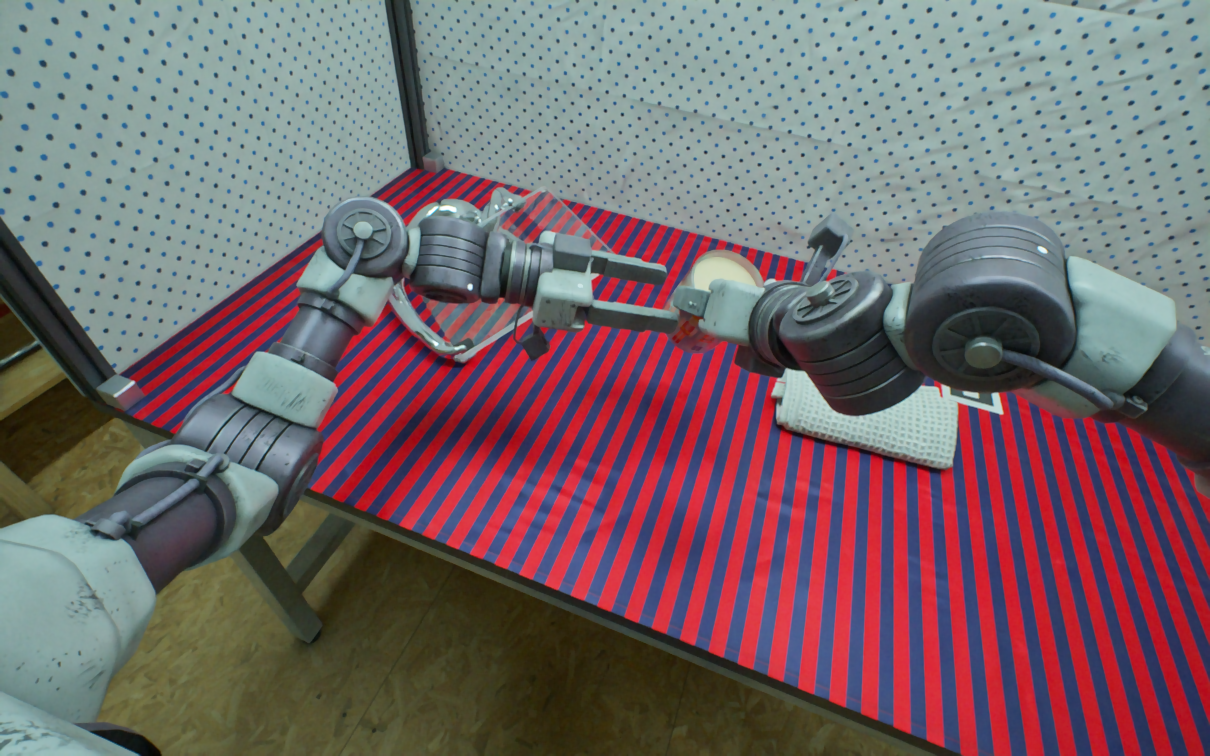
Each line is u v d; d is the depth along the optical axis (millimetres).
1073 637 563
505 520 606
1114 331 271
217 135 733
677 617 548
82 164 602
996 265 280
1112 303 272
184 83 674
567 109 972
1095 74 704
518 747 1138
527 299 570
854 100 813
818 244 454
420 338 758
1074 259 293
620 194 1041
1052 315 268
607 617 560
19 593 207
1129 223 793
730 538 611
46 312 592
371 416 690
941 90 770
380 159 1042
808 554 605
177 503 345
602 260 625
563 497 631
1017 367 288
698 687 1240
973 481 689
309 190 906
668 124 928
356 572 1361
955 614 571
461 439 676
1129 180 761
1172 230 780
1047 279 273
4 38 514
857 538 623
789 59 809
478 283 559
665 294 904
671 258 976
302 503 1476
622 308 563
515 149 1057
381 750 1118
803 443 711
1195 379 269
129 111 628
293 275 867
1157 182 752
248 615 1274
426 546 632
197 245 753
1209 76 670
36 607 210
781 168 910
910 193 867
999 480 693
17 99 536
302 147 867
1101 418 296
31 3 524
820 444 712
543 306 545
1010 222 307
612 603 553
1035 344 277
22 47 528
